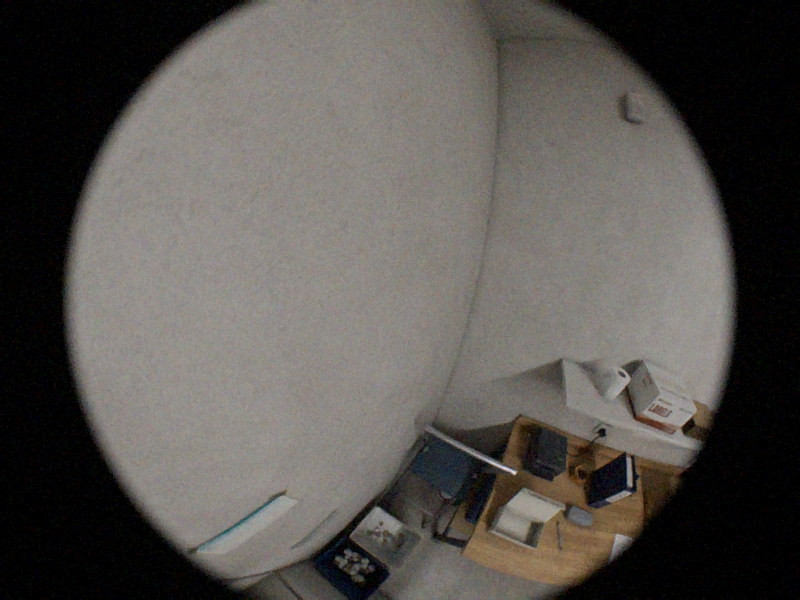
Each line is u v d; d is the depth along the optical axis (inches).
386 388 13.90
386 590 13.42
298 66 2.51
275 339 5.47
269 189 3.87
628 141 8.45
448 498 36.54
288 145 3.70
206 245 3.05
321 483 10.31
